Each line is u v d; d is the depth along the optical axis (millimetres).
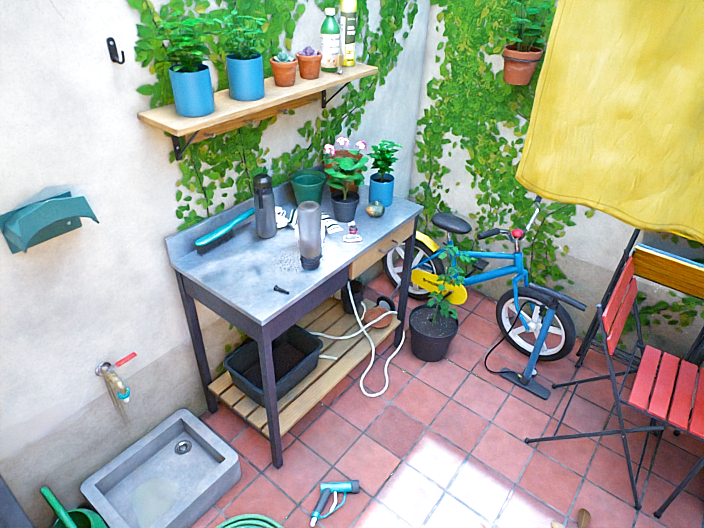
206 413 2070
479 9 2084
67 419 1523
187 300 1682
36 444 1468
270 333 1462
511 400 2171
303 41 1684
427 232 2849
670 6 1017
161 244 1544
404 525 1711
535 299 2189
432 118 2474
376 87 2135
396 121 2381
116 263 1441
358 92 2047
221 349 1997
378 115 2235
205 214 1641
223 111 1329
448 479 1856
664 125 1112
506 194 2403
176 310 1710
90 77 1178
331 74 1672
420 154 2623
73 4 1088
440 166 2581
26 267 1236
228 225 1668
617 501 1804
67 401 1496
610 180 1246
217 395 1926
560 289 2455
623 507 1786
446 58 2279
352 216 1812
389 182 1865
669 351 2246
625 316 1670
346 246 1691
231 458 1763
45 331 1346
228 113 1318
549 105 1264
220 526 1676
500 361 2362
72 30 1107
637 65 1113
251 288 1487
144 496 1729
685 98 1058
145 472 1803
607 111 1194
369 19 1917
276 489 1805
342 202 1781
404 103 2374
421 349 2296
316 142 1957
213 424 2026
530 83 2087
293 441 1971
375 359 2350
